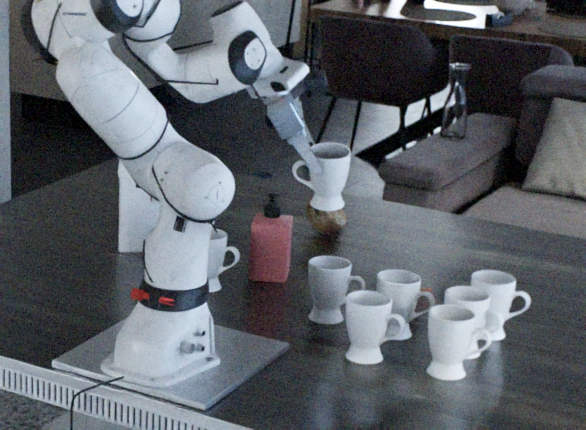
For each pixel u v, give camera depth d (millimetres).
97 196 3375
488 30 6432
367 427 2223
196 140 7371
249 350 2473
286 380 2387
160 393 2304
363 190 6562
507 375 2425
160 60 2452
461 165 4866
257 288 2804
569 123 4962
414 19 6630
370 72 6469
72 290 2772
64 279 2830
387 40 6347
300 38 9522
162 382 2319
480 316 2456
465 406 2304
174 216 2283
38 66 7554
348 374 2416
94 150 7139
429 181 4727
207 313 2398
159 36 2321
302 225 3194
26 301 2710
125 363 2358
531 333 2609
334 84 6627
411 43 6351
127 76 2185
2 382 2438
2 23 5748
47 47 2195
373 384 2379
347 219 3244
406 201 4812
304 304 2726
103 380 2364
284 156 7105
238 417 2248
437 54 6556
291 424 2228
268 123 2596
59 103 7575
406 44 6348
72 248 3011
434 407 2298
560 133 4968
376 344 2452
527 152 5216
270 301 2737
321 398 2322
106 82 2157
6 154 5969
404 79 6441
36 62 7553
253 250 2818
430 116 6851
